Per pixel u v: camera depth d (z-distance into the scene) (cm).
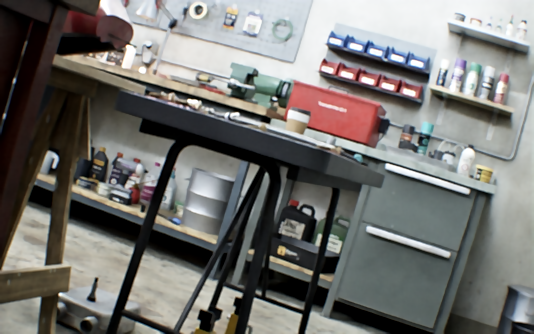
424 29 406.3
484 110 395.0
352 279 353.0
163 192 161.3
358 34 416.7
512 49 391.3
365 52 405.1
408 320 344.4
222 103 366.3
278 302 226.5
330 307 357.2
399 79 396.3
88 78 184.8
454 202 341.1
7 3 101.6
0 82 111.7
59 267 180.5
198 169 399.4
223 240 172.6
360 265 352.3
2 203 115.1
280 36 428.4
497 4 394.9
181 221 388.9
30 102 114.7
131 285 162.6
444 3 403.6
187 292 322.0
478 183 335.2
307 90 364.4
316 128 362.4
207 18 441.8
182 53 446.8
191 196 383.5
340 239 390.4
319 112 362.2
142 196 425.6
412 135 392.1
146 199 424.6
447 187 339.1
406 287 345.5
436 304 341.1
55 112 185.3
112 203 383.8
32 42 114.4
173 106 146.8
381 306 348.4
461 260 340.5
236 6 436.7
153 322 160.6
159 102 147.7
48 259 184.0
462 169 363.7
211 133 144.3
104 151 438.0
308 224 395.2
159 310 276.4
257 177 183.2
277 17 429.5
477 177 361.2
